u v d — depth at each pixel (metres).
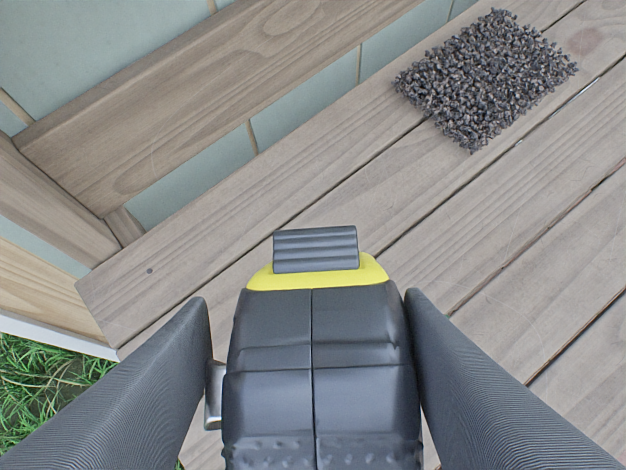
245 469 0.071
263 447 0.071
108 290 0.468
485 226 0.473
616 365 0.415
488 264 0.458
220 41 0.422
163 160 0.493
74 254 0.451
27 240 0.509
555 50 0.555
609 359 0.417
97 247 0.467
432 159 0.507
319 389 0.072
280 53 0.488
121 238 0.511
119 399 0.058
